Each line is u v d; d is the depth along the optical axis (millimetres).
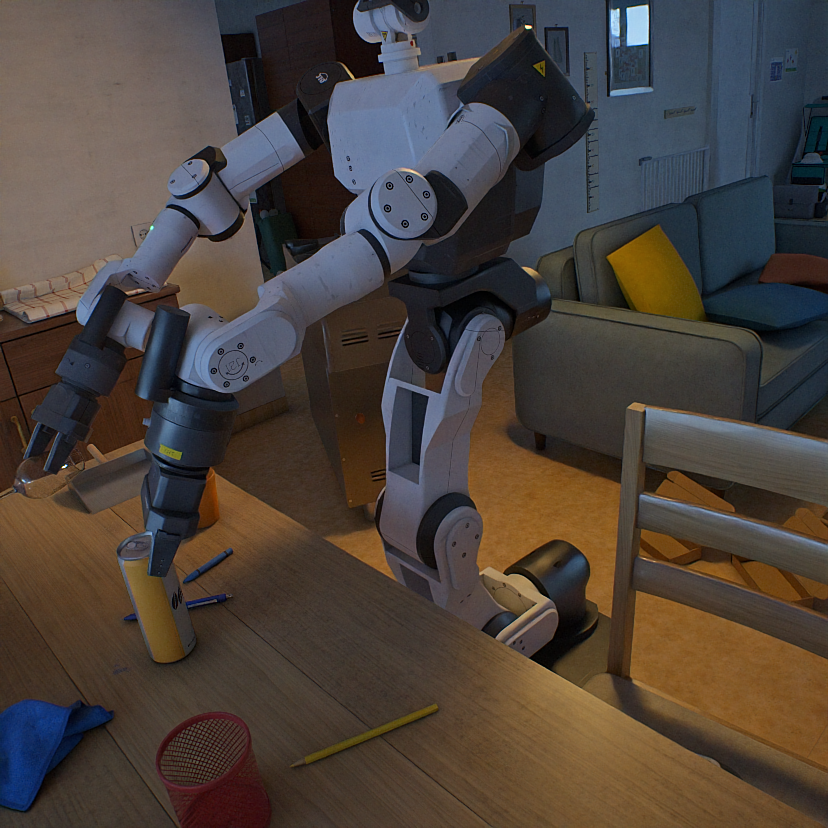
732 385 2111
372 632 868
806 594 1884
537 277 1323
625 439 1039
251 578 993
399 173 791
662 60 5036
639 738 687
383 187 783
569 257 2617
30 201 2501
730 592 1014
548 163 4418
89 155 2603
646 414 1017
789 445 903
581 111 923
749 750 982
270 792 672
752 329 2582
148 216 2808
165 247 1172
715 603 1034
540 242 4537
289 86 5743
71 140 2548
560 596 1574
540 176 1172
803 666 1691
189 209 1199
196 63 2795
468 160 849
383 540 1385
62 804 676
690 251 2909
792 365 2393
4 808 676
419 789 661
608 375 2406
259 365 746
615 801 627
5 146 2405
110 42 2557
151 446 758
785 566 948
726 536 995
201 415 745
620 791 636
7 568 1072
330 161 5693
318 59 5378
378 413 2296
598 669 1539
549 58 901
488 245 1130
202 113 2860
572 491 2542
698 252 2975
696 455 990
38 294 2496
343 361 2139
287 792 671
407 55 1025
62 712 734
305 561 1018
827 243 3339
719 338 2095
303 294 778
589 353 2433
